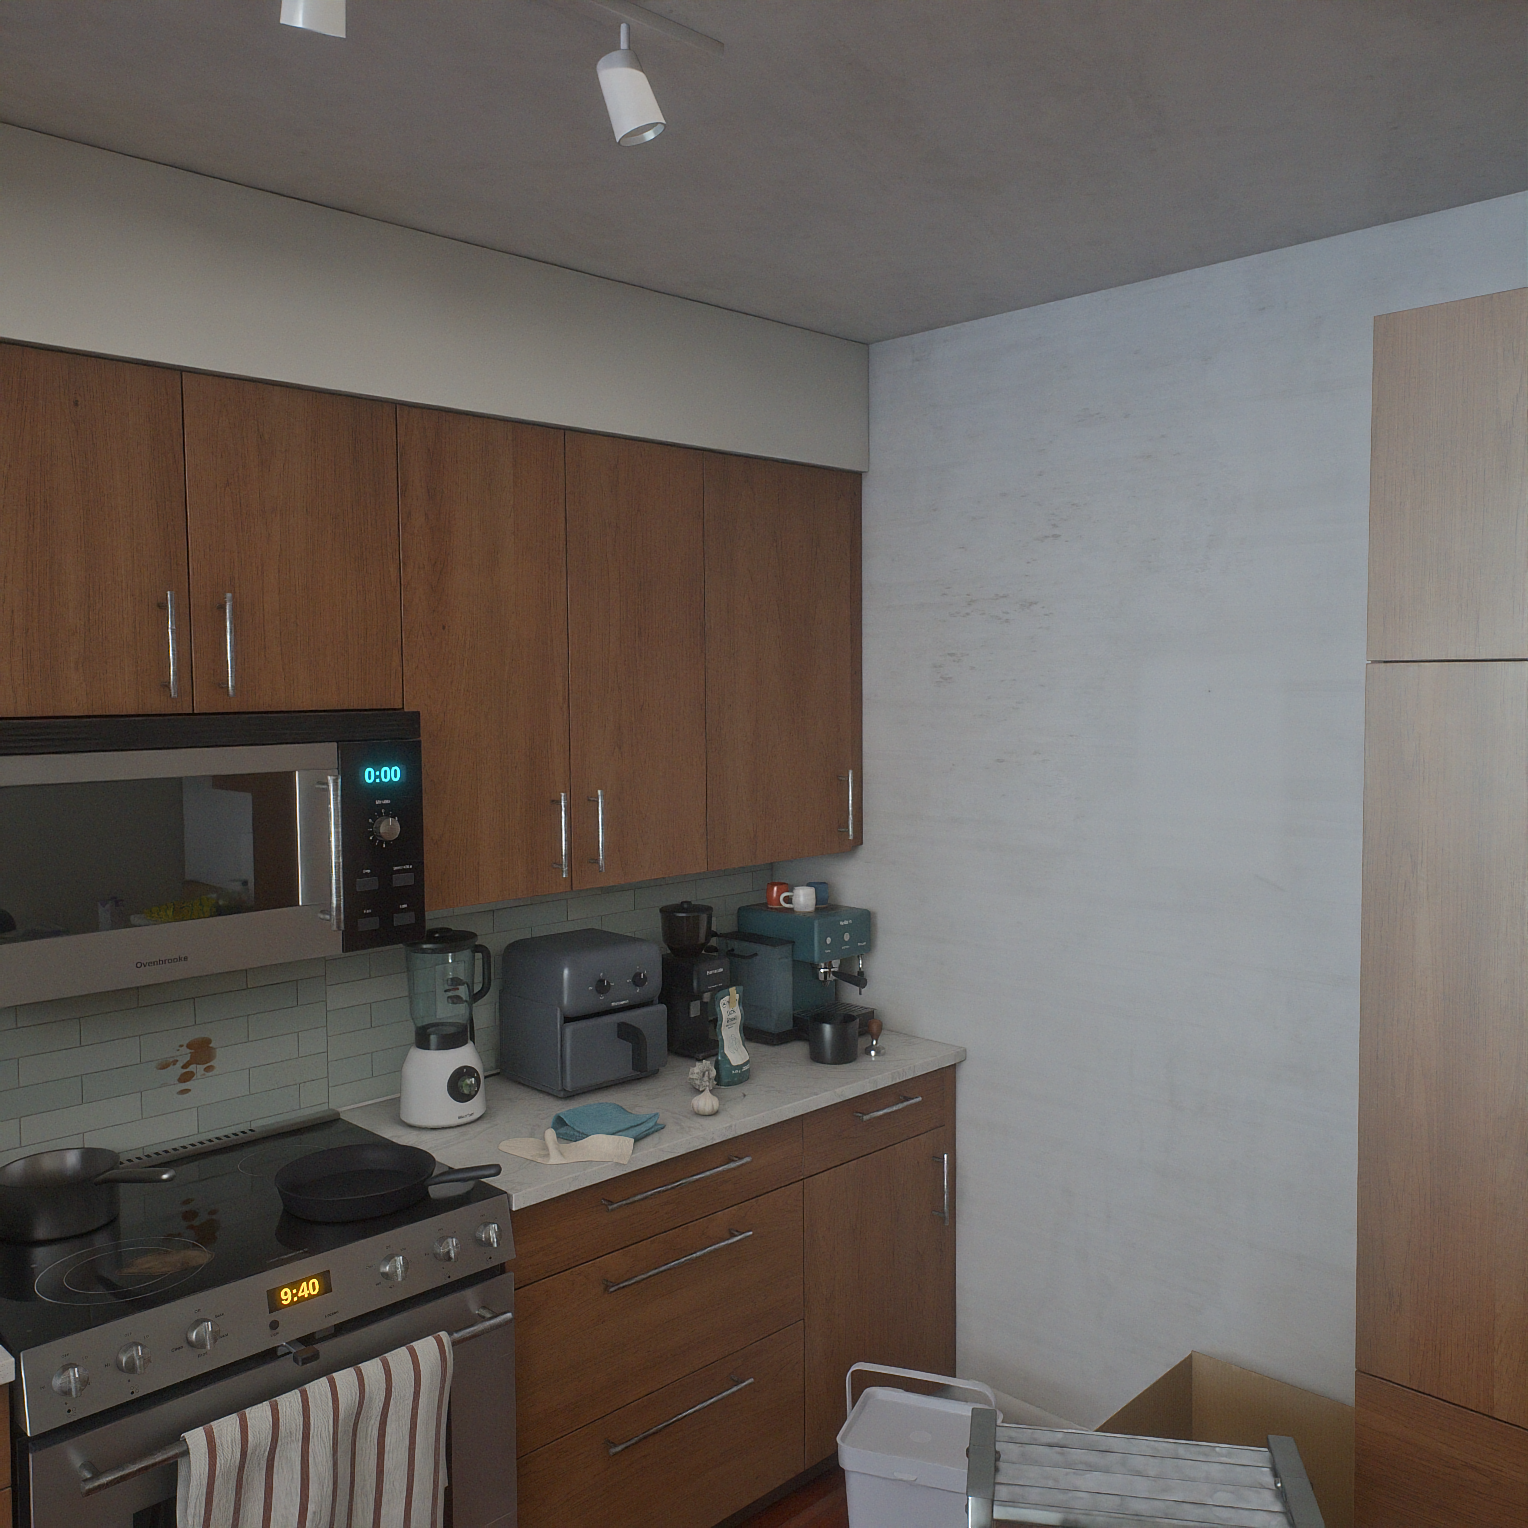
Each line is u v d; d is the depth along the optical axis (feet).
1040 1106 10.262
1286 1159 8.944
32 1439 6.110
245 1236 7.163
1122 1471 5.944
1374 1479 6.596
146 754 7.026
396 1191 7.392
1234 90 6.339
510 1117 9.086
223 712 8.068
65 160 6.814
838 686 11.060
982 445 10.347
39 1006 7.922
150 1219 7.404
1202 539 9.145
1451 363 6.114
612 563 9.386
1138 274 9.213
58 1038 8.000
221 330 7.380
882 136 6.826
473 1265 7.511
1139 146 6.990
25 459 6.791
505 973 9.812
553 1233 8.059
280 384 7.708
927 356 10.670
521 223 8.089
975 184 7.501
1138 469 9.449
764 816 10.518
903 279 9.275
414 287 8.179
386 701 8.218
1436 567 6.195
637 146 6.932
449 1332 7.425
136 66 6.028
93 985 6.888
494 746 8.768
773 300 9.765
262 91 6.279
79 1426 6.207
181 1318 6.446
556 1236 8.076
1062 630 9.932
